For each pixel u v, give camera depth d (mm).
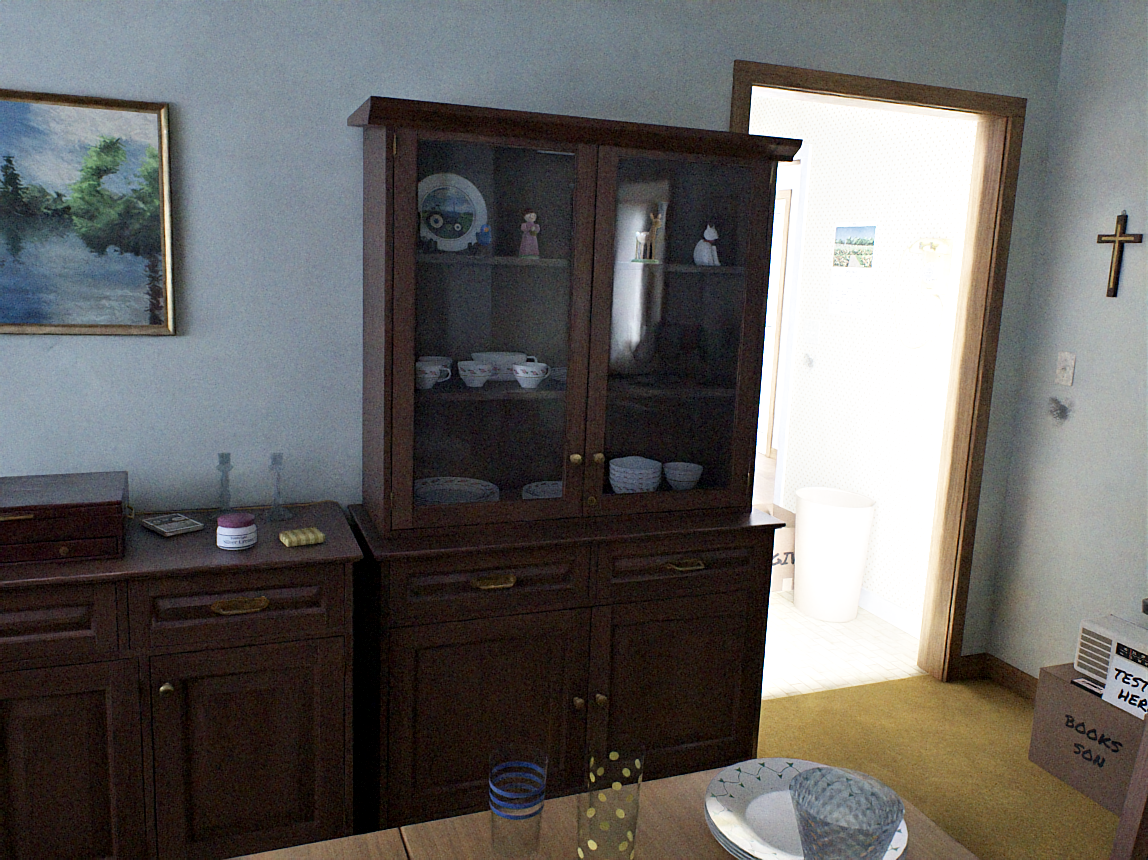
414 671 2190
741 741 2576
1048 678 2805
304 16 2255
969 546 3333
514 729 2311
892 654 3642
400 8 2332
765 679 3375
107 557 1920
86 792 1915
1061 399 3149
